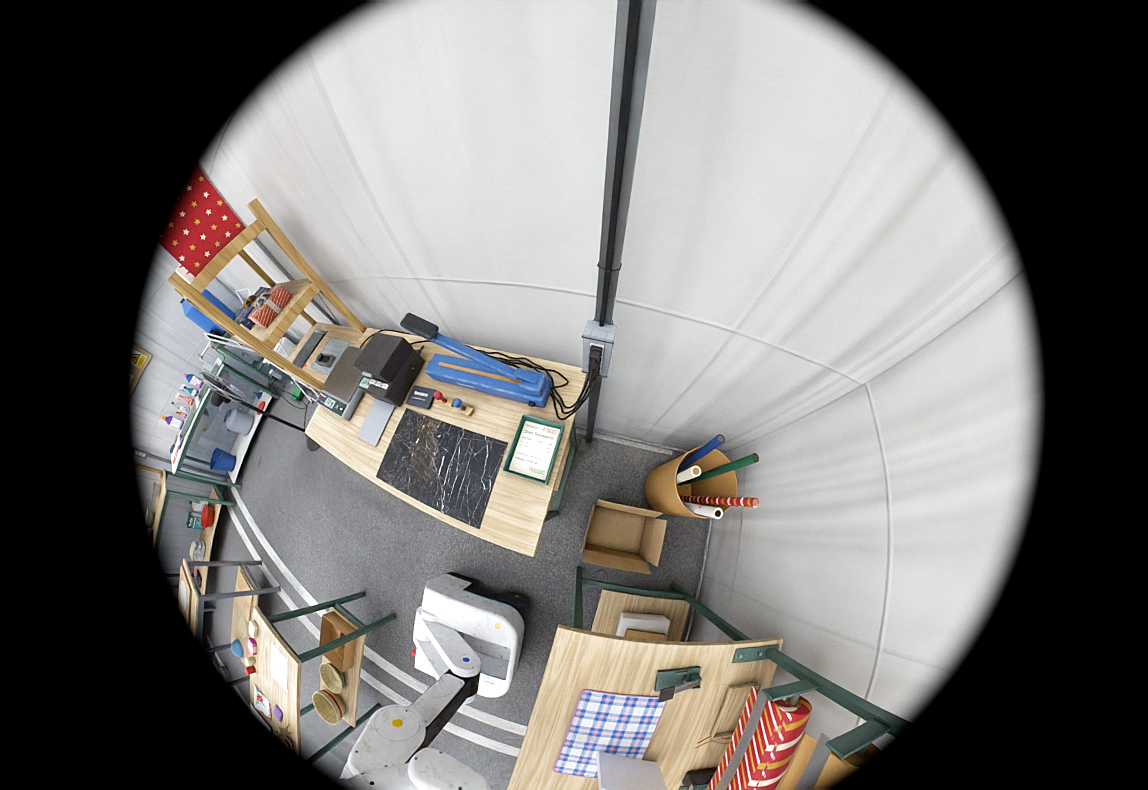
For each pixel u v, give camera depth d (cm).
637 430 138.7
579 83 16.9
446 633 68.0
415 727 19.8
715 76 12.2
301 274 63.6
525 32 9.7
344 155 22.9
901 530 26.3
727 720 27.8
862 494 42.4
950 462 18.2
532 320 72.2
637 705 33.6
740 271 39.2
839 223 21.7
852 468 48.9
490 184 34.0
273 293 41.3
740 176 23.8
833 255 26.9
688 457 111.4
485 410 67.0
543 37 10.6
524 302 65.3
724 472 99.7
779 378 63.2
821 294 34.7
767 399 75.1
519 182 33.5
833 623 32.5
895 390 37.4
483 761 47.3
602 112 20.7
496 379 64.7
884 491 35.2
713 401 87.5
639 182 30.3
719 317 51.8
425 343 78.3
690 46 9.5
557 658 40.9
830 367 50.3
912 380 31.8
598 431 155.9
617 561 102.3
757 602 66.7
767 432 97.9
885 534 30.4
